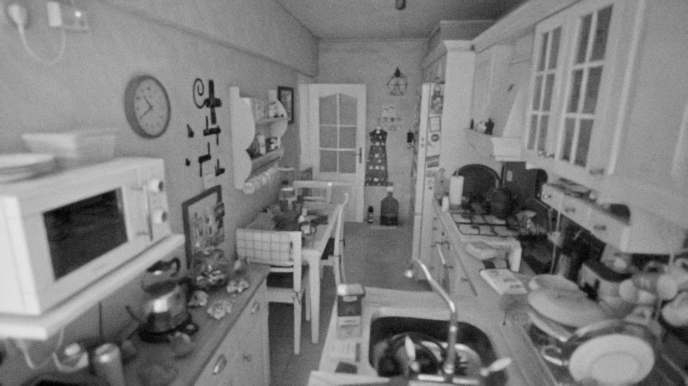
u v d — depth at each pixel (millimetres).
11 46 971
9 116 973
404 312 1525
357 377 1007
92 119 1250
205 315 1520
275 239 2316
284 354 2510
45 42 1067
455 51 2948
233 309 1566
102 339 1230
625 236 1278
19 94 997
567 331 1138
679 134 894
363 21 3755
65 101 1141
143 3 1372
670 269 1175
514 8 3053
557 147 1514
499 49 2471
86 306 786
